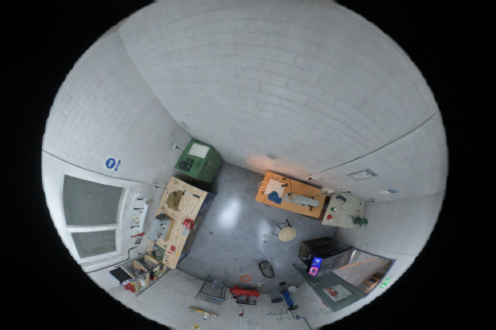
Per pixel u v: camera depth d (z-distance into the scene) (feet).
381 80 0.425
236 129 3.528
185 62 1.360
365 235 3.705
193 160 5.474
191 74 1.696
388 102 0.601
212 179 7.879
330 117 1.667
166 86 2.184
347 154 2.358
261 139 3.587
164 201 5.102
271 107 2.114
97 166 1.510
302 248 5.853
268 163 5.585
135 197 3.305
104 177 1.817
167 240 4.246
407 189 1.411
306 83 1.267
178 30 0.542
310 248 5.045
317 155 3.127
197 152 5.694
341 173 3.453
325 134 2.160
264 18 0.381
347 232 5.582
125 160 2.615
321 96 1.361
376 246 2.159
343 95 1.108
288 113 2.091
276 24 0.450
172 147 4.758
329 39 0.394
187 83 1.997
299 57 0.882
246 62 1.241
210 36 0.774
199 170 5.466
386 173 1.884
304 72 1.094
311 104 1.621
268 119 2.529
